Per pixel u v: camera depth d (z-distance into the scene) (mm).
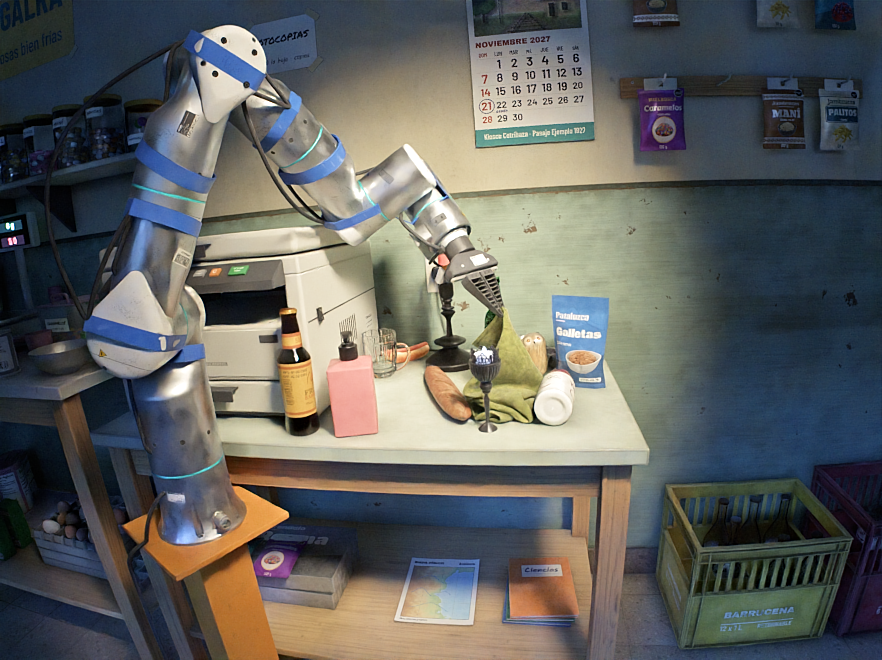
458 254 957
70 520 1316
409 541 1432
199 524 772
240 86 613
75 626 1310
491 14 1161
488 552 1356
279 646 1053
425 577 1270
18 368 1074
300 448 849
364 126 1291
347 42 1244
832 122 1019
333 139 830
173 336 668
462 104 1235
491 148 1249
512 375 964
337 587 1180
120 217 1490
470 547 1385
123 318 622
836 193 1111
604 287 1282
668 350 1289
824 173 1106
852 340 1186
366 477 881
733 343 1252
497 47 1179
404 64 1234
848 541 1001
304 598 1177
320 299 968
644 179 1200
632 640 1209
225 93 603
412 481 866
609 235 1248
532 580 1184
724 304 1234
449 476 850
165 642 1278
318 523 1548
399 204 926
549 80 1177
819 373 1225
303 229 902
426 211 969
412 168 891
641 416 1345
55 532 1287
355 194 895
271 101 700
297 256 876
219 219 1428
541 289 1313
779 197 1144
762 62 1073
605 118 1181
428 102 1248
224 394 936
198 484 764
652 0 1033
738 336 1246
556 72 1169
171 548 751
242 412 983
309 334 914
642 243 1237
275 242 872
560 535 1400
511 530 1447
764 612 1089
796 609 1074
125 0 1313
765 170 1136
